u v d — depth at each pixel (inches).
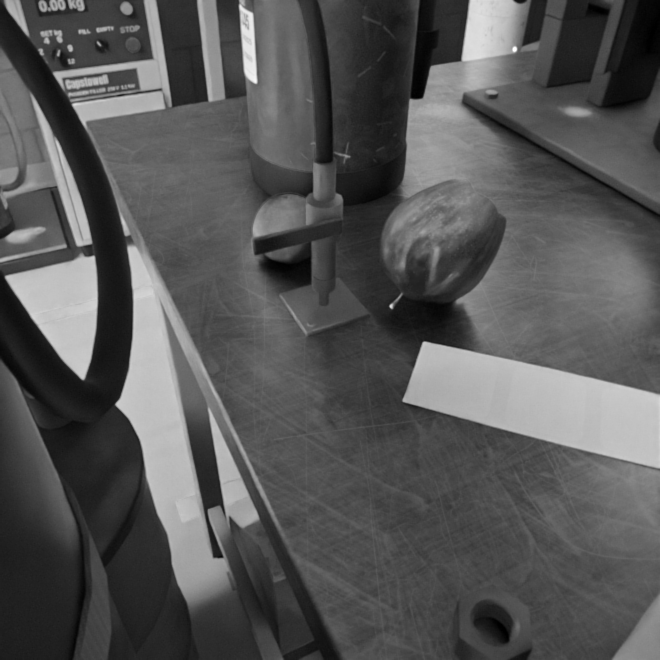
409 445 14.24
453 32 110.07
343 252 20.26
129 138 26.91
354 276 19.25
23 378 5.73
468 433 14.52
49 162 93.43
